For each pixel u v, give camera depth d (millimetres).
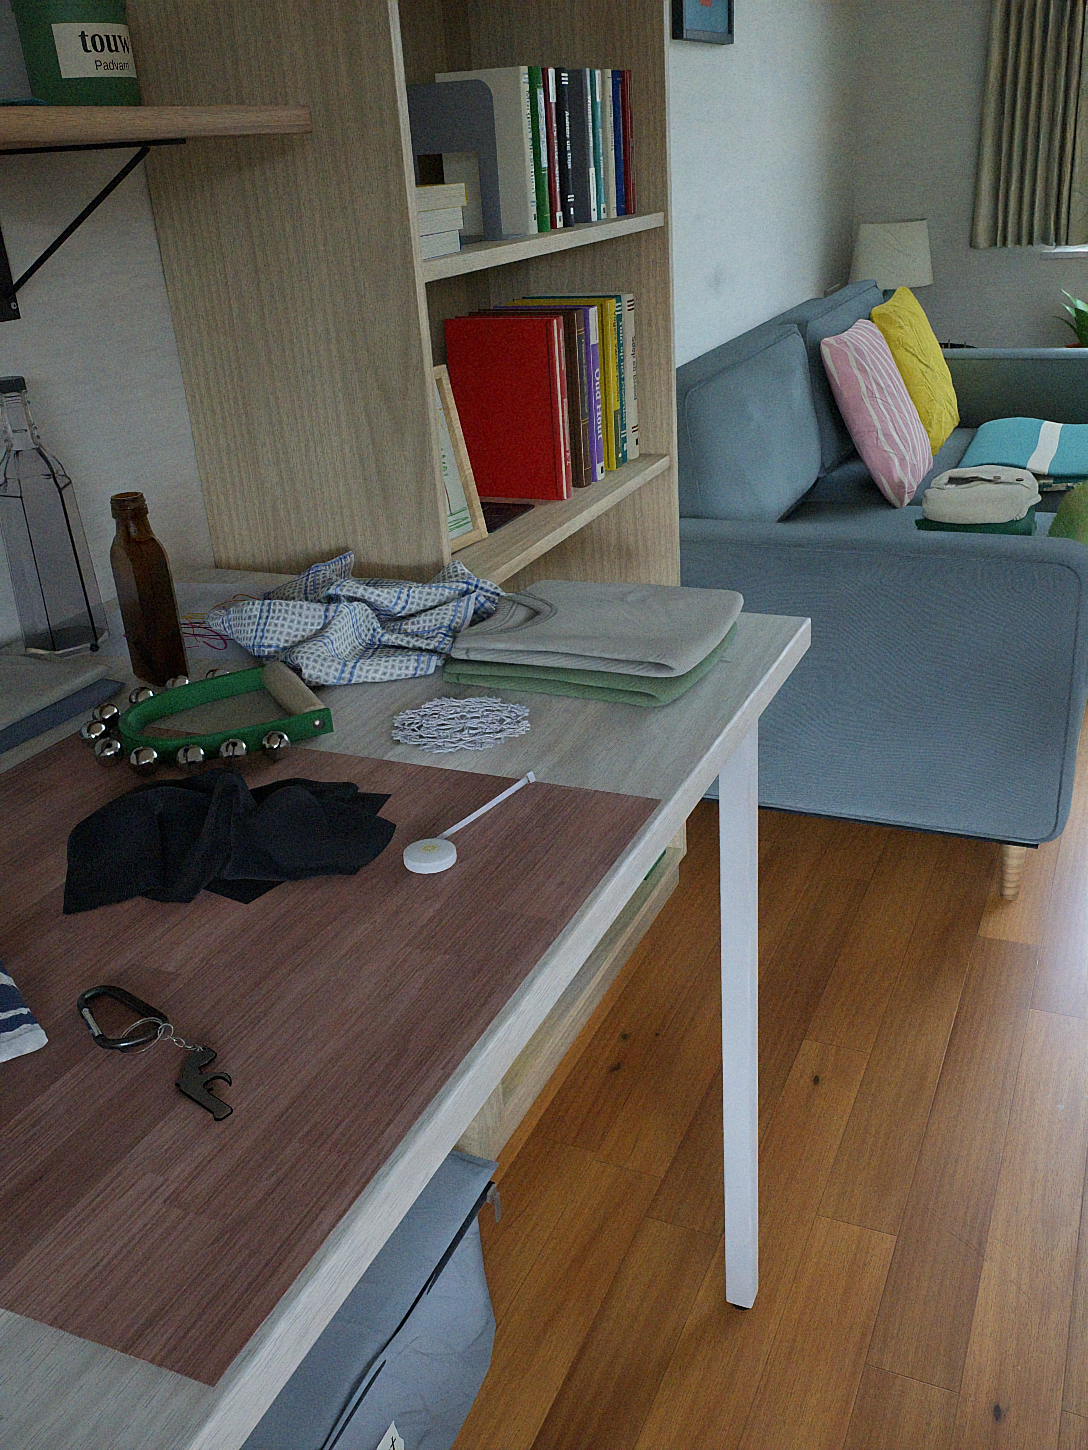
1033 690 1999
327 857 814
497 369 1739
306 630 1142
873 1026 1919
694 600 1119
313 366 1345
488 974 698
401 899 773
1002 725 2037
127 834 828
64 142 944
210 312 1369
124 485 1358
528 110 1539
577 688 1034
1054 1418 1336
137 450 1370
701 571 2134
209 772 877
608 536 2089
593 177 1711
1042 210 3941
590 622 1096
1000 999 1960
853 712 2118
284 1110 609
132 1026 668
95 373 1305
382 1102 610
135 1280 522
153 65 1285
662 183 1843
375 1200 557
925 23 3897
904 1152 1683
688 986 2034
